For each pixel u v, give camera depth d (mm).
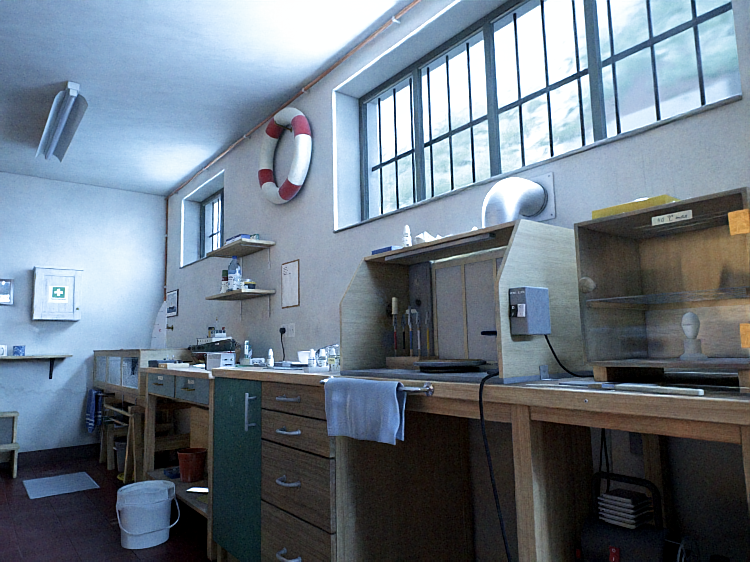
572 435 1133
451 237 1330
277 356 3101
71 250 4541
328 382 1418
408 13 2298
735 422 712
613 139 1502
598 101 1743
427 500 1728
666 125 1401
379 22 2423
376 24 2438
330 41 2566
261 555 1822
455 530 1791
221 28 2441
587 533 1000
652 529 939
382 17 2386
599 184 1544
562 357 1203
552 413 975
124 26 2409
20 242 4319
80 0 2224
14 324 4234
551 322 1191
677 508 1328
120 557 2286
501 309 1086
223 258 3864
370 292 1624
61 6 2260
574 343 1239
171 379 2794
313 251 2835
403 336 1621
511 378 1082
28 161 4087
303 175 2877
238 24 2414
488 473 1811
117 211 4805
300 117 2882
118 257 4768
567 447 1117
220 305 3860
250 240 3096
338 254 2638
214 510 2184
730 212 886
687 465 1316
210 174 4181
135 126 3491
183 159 4120
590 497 1150
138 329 4806
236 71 2824
